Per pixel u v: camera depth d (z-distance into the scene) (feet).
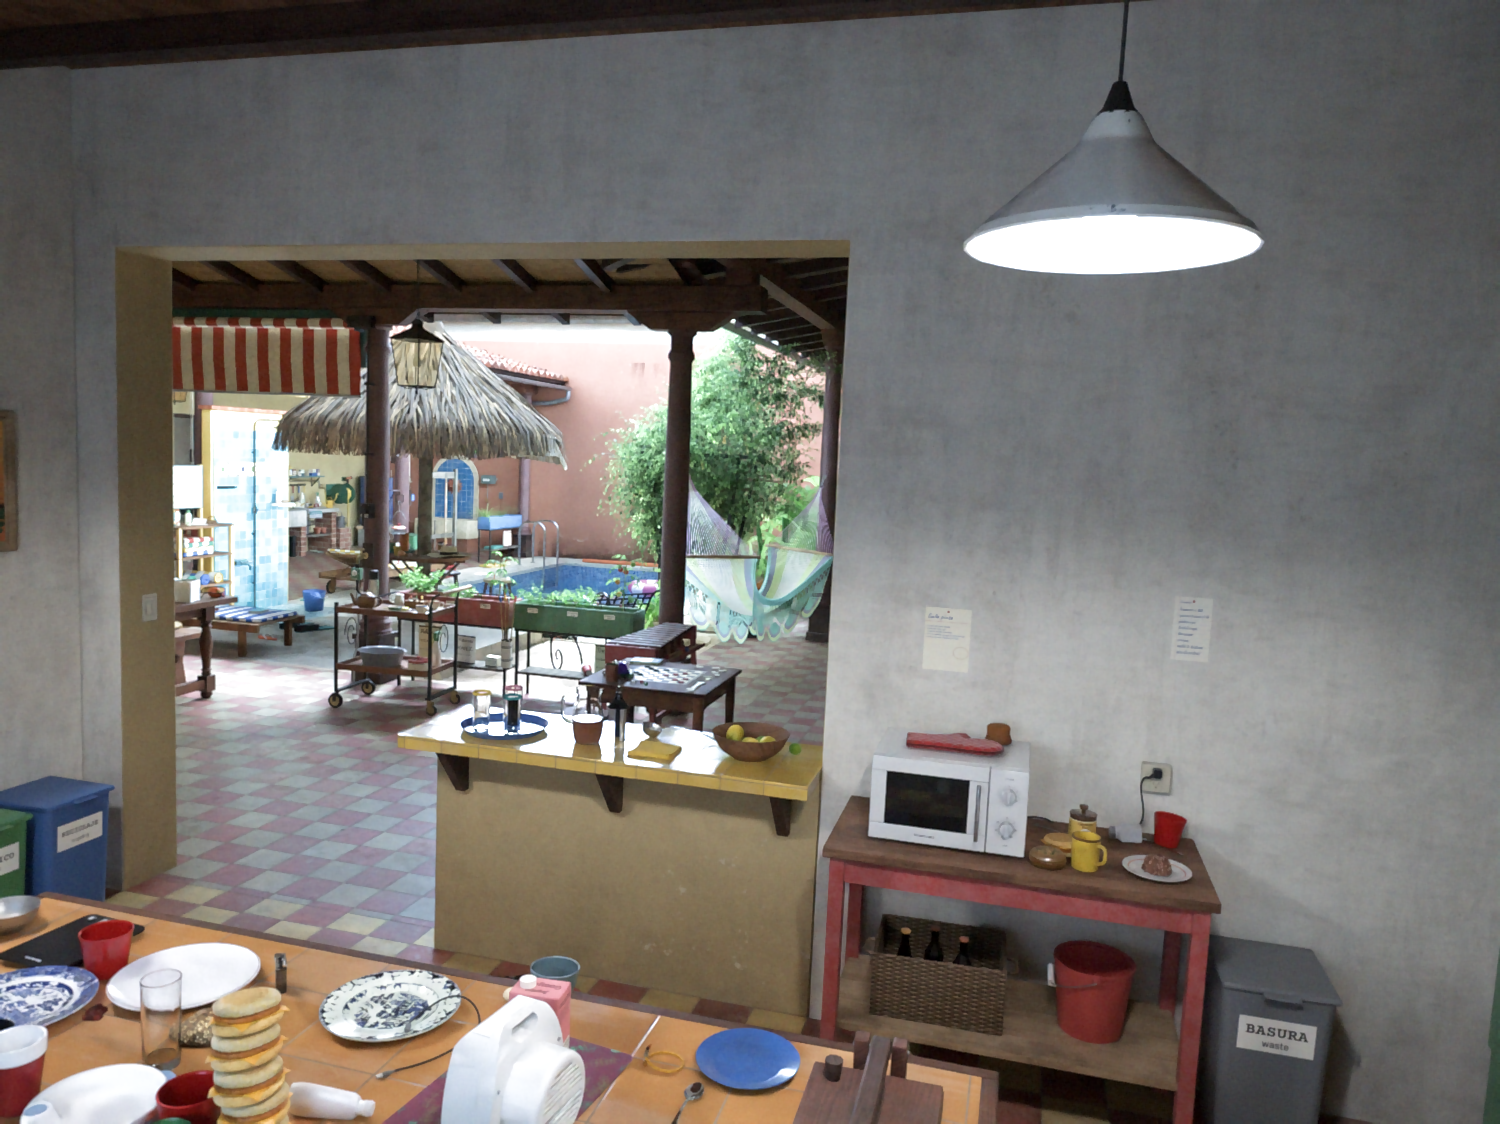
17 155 13.198
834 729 11.867
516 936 13.173
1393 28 9.874
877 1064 5.678
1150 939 11.151
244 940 7.496
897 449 11.419
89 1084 5.614
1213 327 10.494
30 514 13.708
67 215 13.926
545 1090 4.929
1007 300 10.989
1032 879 9.725
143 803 15.004
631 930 12.746
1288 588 10.514
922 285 11.204
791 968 12.244
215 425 36.241
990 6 10.691
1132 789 11.071
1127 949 11.222
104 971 6.850
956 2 9.809
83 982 6.709
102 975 6.852
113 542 14.309
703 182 11.736
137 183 13.718
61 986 6.710
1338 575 10.385
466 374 35.201
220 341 28.854
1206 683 10.791
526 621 26.576
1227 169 10.342
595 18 10.582
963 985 10.357
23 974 6.770
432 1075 6.003
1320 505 10.375
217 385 29.083
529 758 12.105
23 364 13.468
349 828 17.496
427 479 37.171
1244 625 10.650
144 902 14.432
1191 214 3.595
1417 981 10.505
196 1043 6.152
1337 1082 10.781
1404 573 10.231
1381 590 10.296
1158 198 3.635
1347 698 10.457
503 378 52.254
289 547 55.667
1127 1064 9.919
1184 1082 9.583
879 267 11.306
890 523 11.506
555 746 12.334
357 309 27.173
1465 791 10.251
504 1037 4.994
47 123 13.560
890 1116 5.463
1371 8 9.907
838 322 35.412
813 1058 6.344
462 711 13.742
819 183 11.399
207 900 14.579
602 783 12.163
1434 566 10.159
